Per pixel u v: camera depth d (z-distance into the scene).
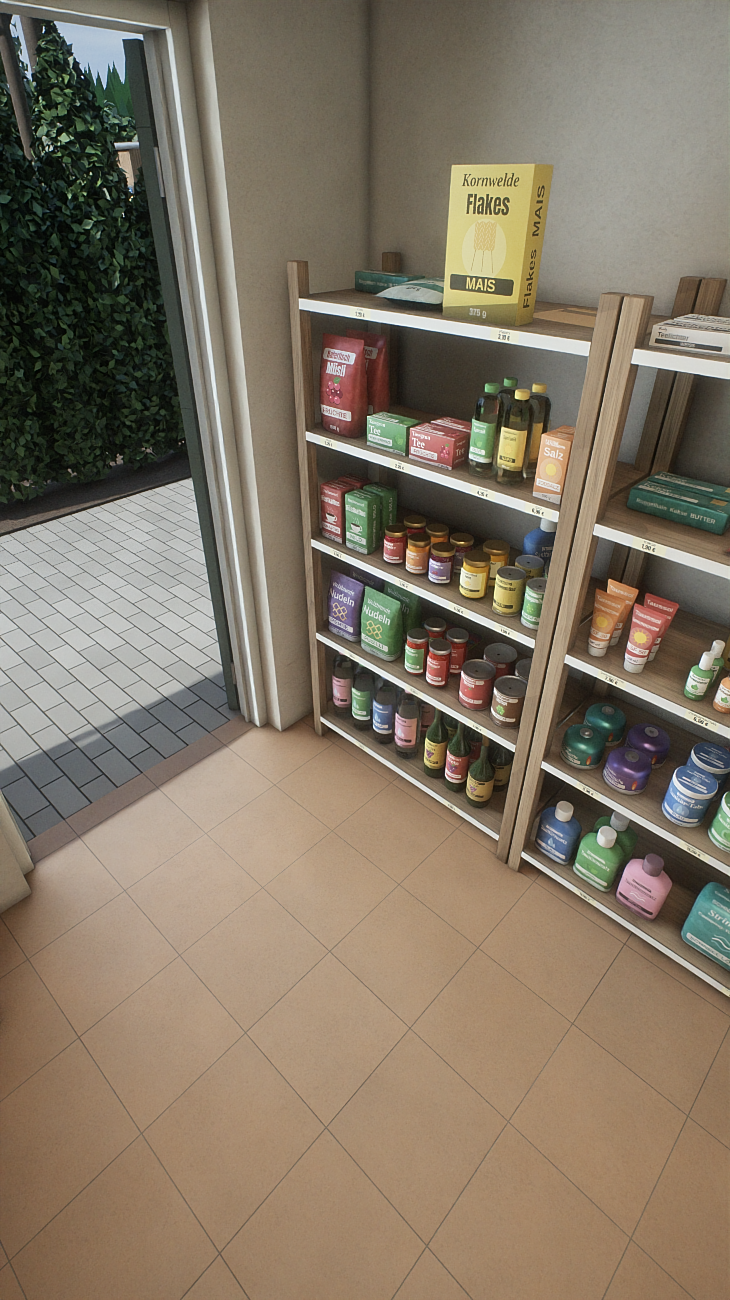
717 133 1.280
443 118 1.633
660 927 1.795
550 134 1.483
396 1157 1.459
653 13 1.270
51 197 3.767
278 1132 1.497
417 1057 1.626
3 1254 1.325
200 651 3.035
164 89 1.505
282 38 1.520
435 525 1.899
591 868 1.869
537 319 1.415
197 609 3.334
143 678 2.868
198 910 1.953
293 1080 1.583
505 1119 1.519
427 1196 1.403
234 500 2.060
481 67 1.523
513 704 1.824
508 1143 1.481
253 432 1.911
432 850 2.132
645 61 1.310
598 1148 1.473
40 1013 1.709
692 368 1.117
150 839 2.164
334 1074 1.594
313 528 2.057
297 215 1.732
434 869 2.073
